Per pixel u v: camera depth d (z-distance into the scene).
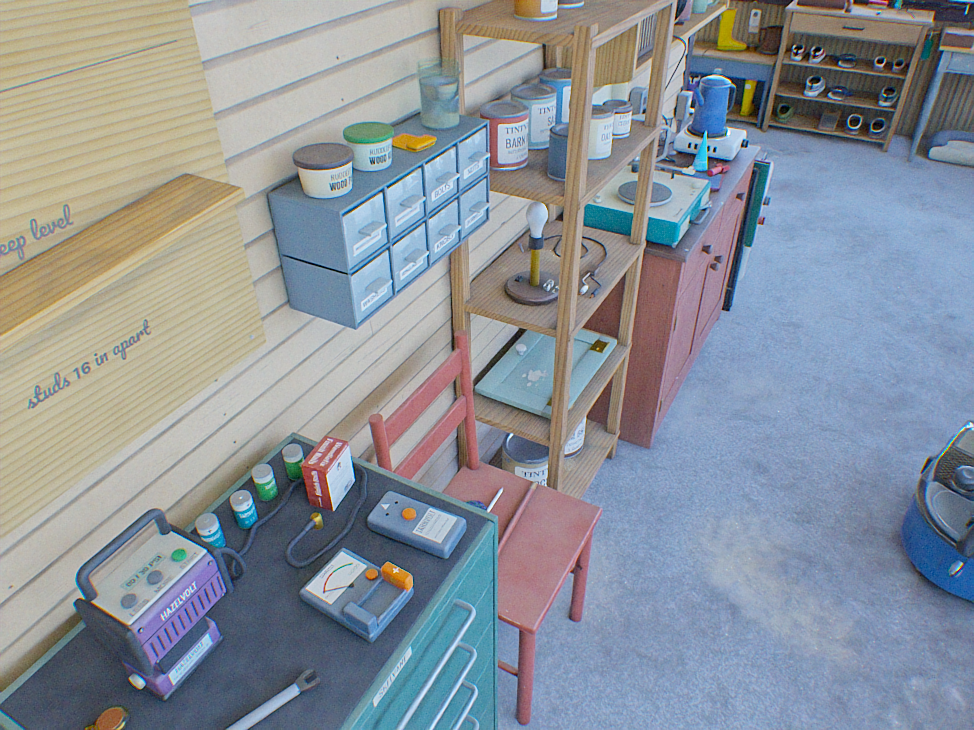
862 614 2.090
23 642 1.010
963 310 3.372
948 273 3.646
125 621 0.843
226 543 1.156
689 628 2.060
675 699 1.893
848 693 1.900
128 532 0.888
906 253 3.814
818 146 5.057
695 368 3.029
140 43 0.884
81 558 1.058
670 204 2.233
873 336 3.207
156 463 1.132
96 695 0.954
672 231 2.145
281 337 1.309
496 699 1.548
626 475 2.541
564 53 1.981
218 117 1.052
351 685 0.965
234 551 1.034
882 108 4.842
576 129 1.430
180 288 1.050
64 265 0.825
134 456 1.095
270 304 1.258
